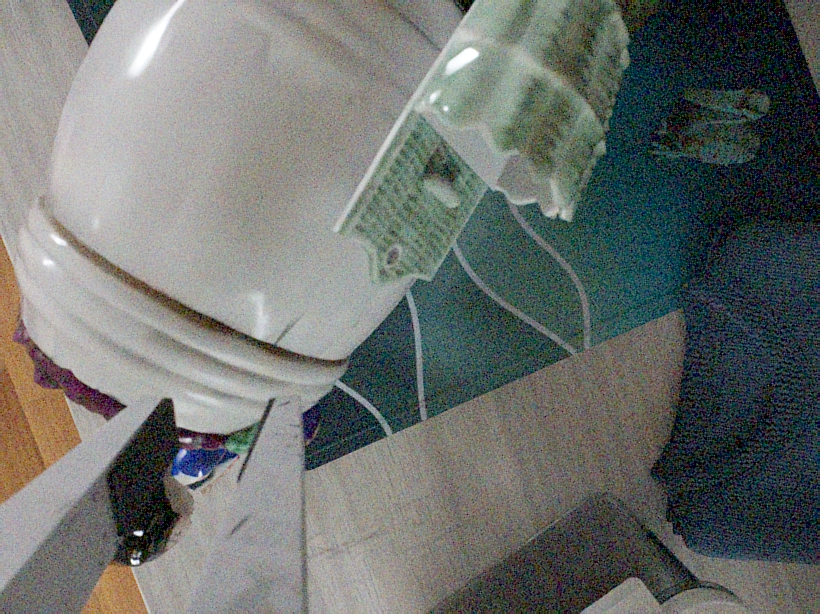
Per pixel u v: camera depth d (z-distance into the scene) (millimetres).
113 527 122
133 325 166
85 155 166
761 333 314
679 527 321
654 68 312
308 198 161
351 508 336
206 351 171
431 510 336
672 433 322
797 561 317
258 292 168
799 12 311
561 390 330
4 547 97
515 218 319
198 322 168
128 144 159
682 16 309
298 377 191
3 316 1134
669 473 322
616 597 233
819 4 310
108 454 123
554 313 324
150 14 161
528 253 321
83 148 166
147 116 157
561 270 322
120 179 160
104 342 169
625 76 312
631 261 321
